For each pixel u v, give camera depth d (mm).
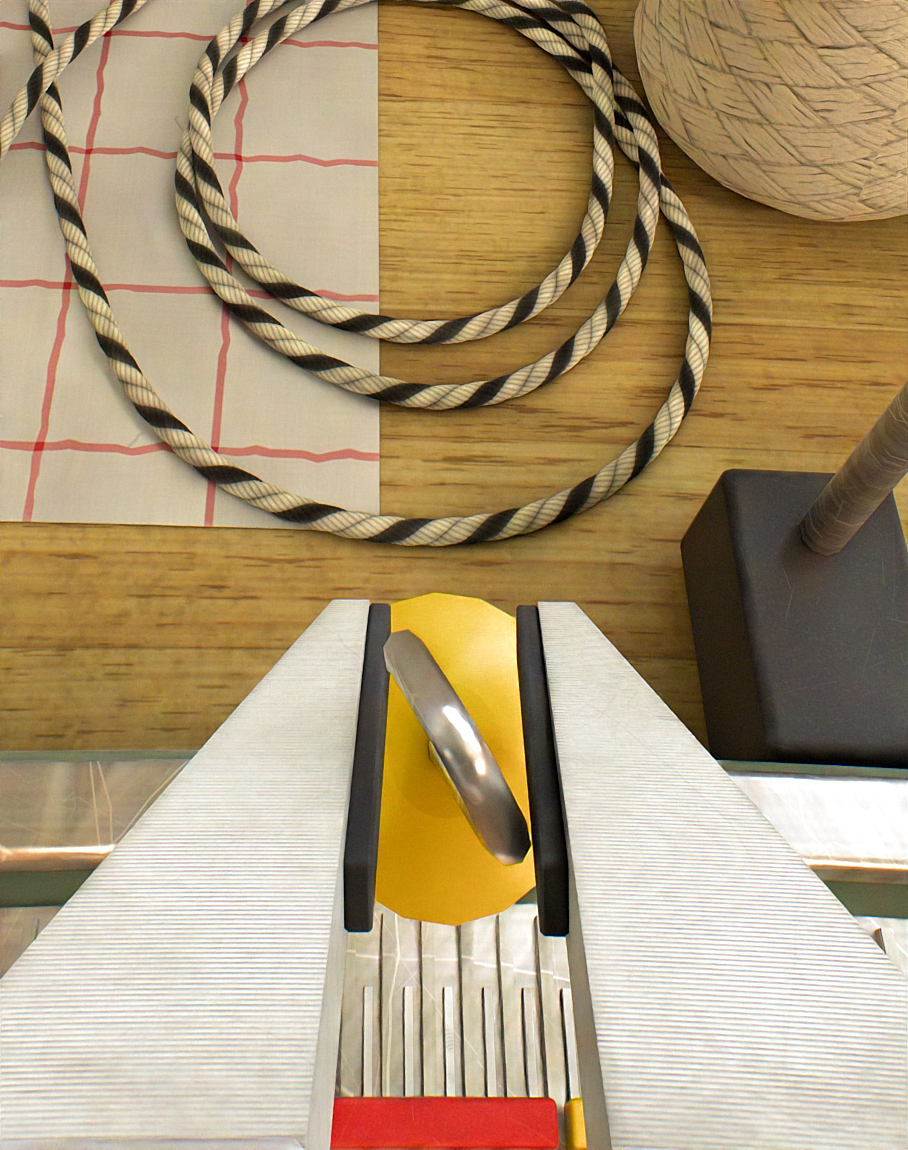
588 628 127
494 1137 239
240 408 380
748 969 87
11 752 278
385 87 454
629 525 370
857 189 406
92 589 348
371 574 356
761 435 390
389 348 396
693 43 411
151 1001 85
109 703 333
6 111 422
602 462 380
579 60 460
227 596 350
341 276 408
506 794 101
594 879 95
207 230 413
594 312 409
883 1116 78
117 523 358
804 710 298
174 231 412
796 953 89
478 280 412
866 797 274
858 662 305
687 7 412
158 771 266
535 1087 250
